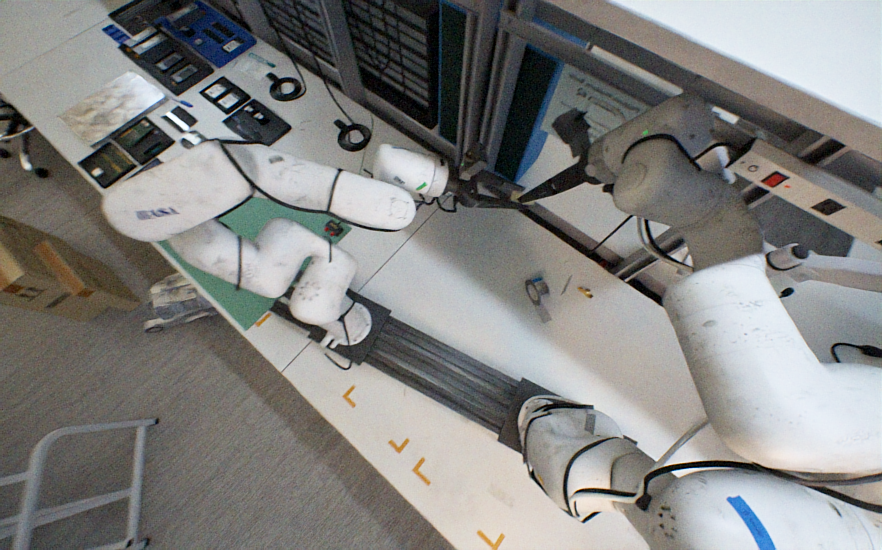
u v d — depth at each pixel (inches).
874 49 8.61
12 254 58.35
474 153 22.65
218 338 69.84
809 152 20.56
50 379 66.82
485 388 34.15
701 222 15.38
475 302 39.18
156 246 41.76
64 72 52.76
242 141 17.92
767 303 10.66
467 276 40.37
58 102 50.46
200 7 58.33
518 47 27.92
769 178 20.24
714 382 10.70
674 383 35.94
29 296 59.20
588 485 16.72
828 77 8.24
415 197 44.43
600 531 31.16
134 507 55.88
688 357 11.91
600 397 35.41
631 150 15.63
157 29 55.66
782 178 19.77
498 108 32.82
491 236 42.34
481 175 26.49
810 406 9.06
